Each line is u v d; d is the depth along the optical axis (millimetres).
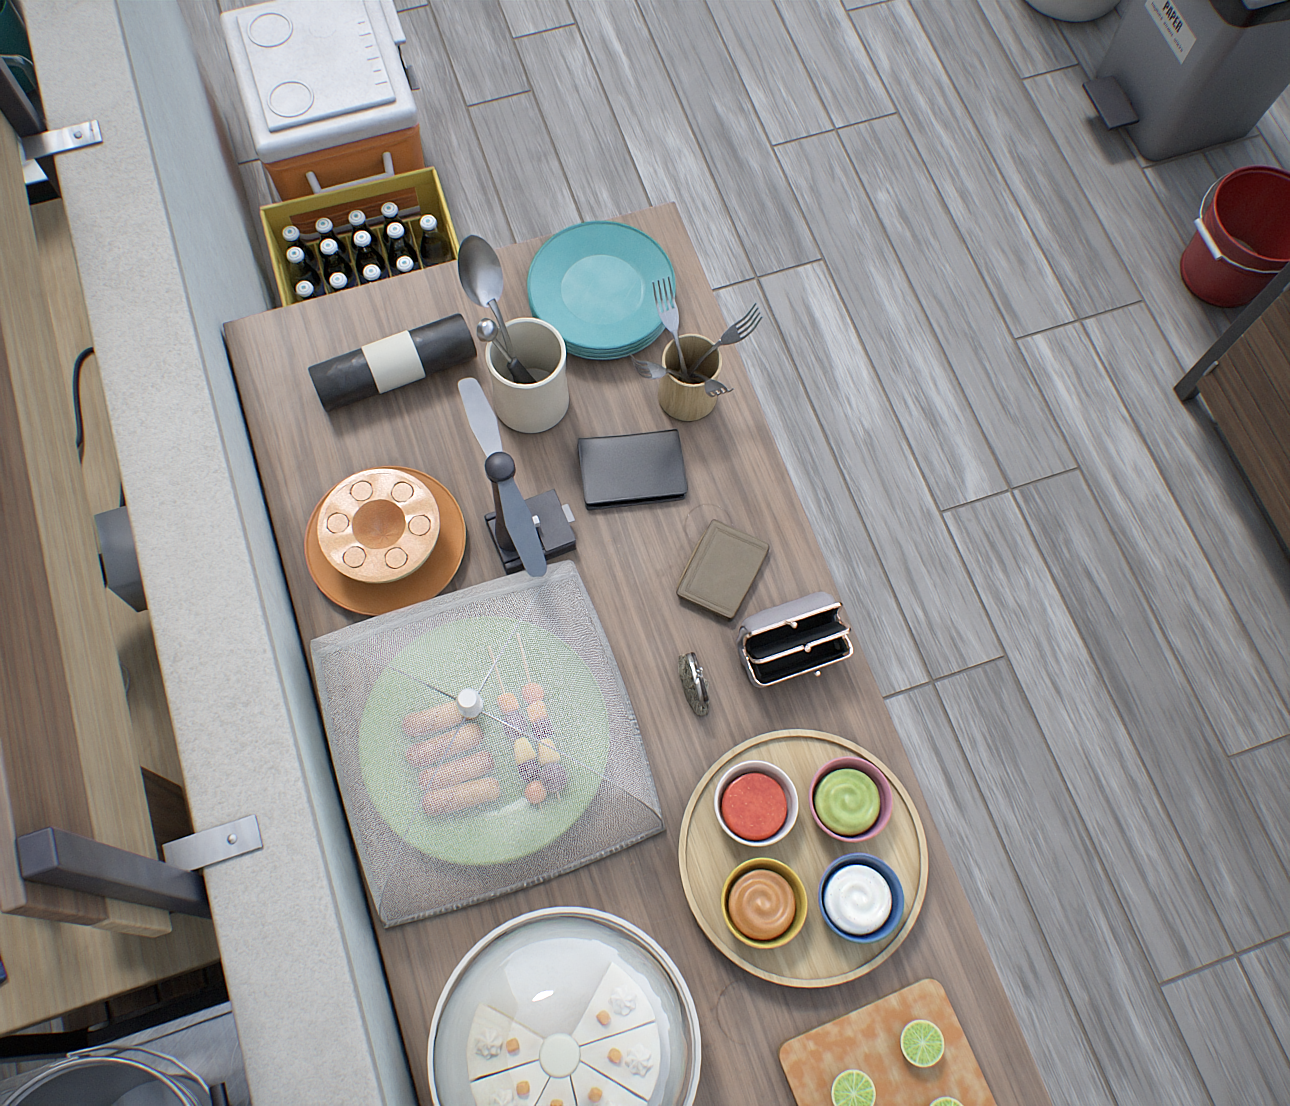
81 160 1429
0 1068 1962
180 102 1921
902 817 1354
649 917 1334
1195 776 2197
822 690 1433
